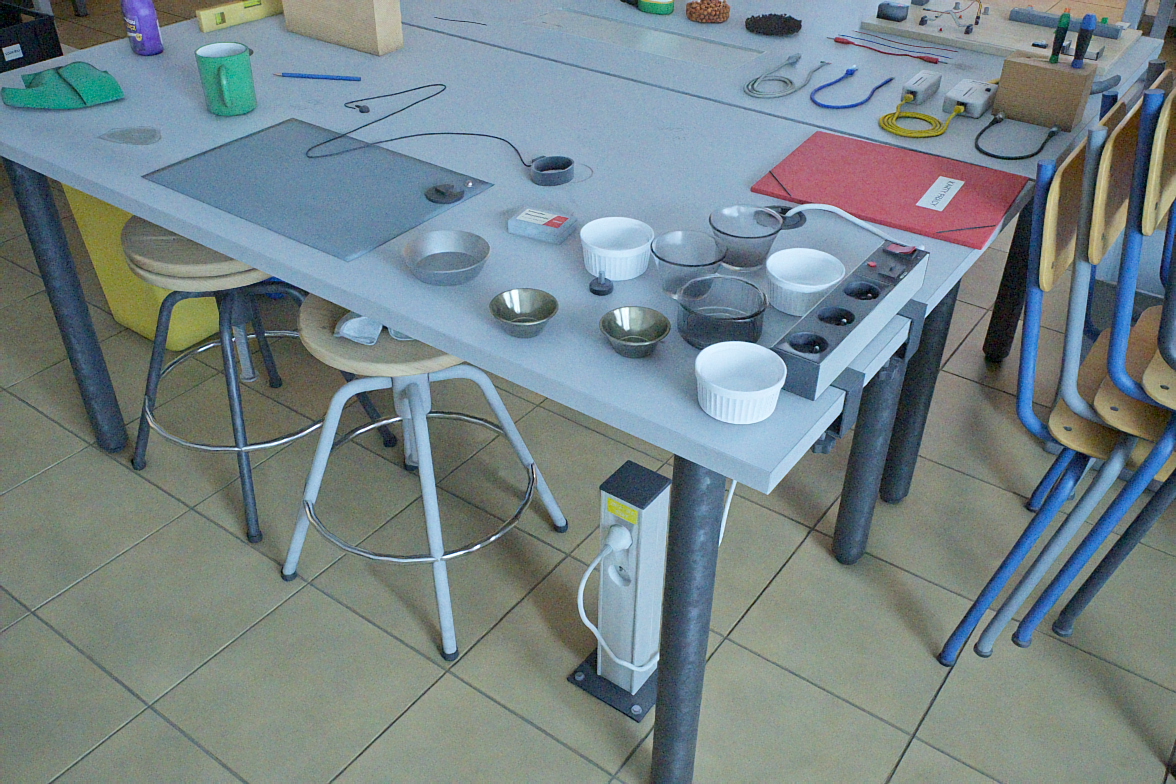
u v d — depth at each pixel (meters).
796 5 2.210
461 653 1.746
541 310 1.187
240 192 1.457
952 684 1.699
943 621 1.808
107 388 2.074
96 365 2.034
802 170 1.511
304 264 1.296
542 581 1.882
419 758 1.582
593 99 1.759
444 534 1.975
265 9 2.113
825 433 1.151
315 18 1.983
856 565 1.915
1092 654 1.753
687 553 1.210
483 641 1.766
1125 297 1.350
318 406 2.299
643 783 1.550
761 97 1.764
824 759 1.585
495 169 1.528
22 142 1.599
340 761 1.578
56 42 3.471
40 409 2.285
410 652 1.747
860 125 1.672
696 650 1.309
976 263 2.838
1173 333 1.338
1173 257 1.294
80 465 2.133
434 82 1.822
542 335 1.168
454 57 1.929
